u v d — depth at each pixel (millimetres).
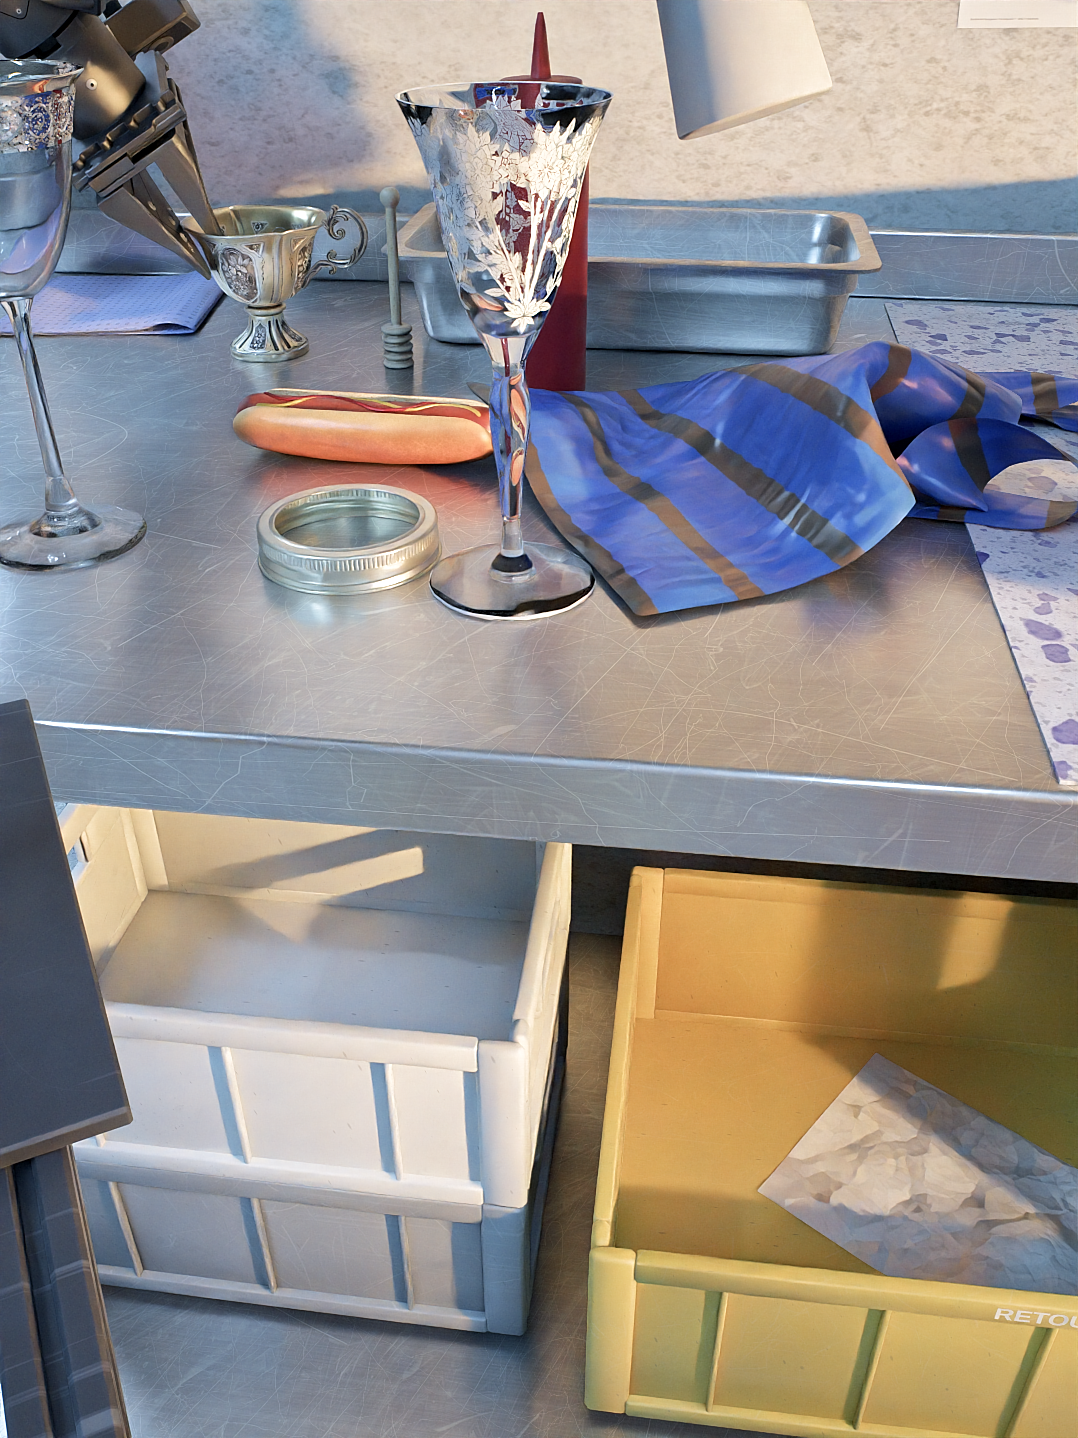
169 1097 867
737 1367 872
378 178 998
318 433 664
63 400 772
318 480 664
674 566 563
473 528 614
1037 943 1120
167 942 1094
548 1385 942
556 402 696
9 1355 245
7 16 680
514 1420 920
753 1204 1056
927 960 1147
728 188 970
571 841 470
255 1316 988
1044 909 1097
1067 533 604
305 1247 945
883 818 446
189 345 865
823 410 593
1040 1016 1167
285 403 676
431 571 575
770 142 948
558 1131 1138
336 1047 806
